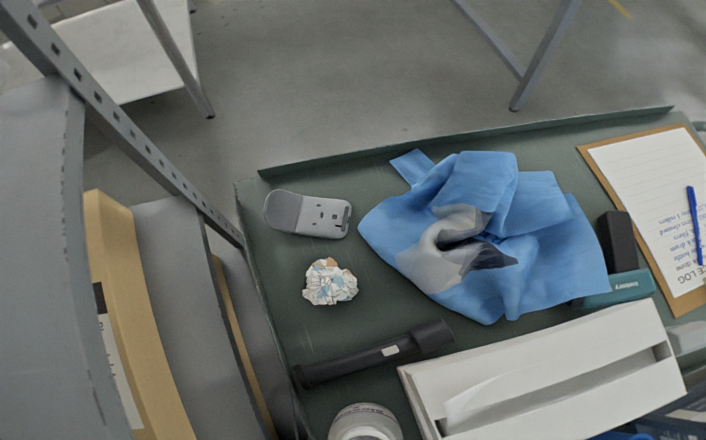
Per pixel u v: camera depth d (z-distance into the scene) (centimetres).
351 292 51.3
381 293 52.9
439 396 35.2
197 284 55.1
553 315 51.7
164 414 43.2
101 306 44.0
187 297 54.5
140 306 50.6
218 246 143.7
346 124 161.0
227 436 47.7
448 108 163.9
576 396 34.9
